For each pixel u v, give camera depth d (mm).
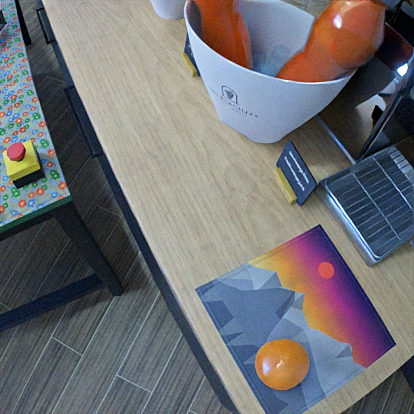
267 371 424
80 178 1674
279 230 585
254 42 637
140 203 596
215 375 796
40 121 793
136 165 630
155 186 612
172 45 788
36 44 2151
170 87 722
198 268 550
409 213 611
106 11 855
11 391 1196
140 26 822
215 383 921
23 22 1975
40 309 1163
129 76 734
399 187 636
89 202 1617
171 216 588
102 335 1347
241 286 537
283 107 511
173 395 1254
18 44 935
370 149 614
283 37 607
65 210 760
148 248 930
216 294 530
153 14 849
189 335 961
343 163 655
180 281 539
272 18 590
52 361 1279
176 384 1275
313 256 564
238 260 559
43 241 1516
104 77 731
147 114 686
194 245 567
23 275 1437
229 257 560
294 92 473
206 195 609
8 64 891
